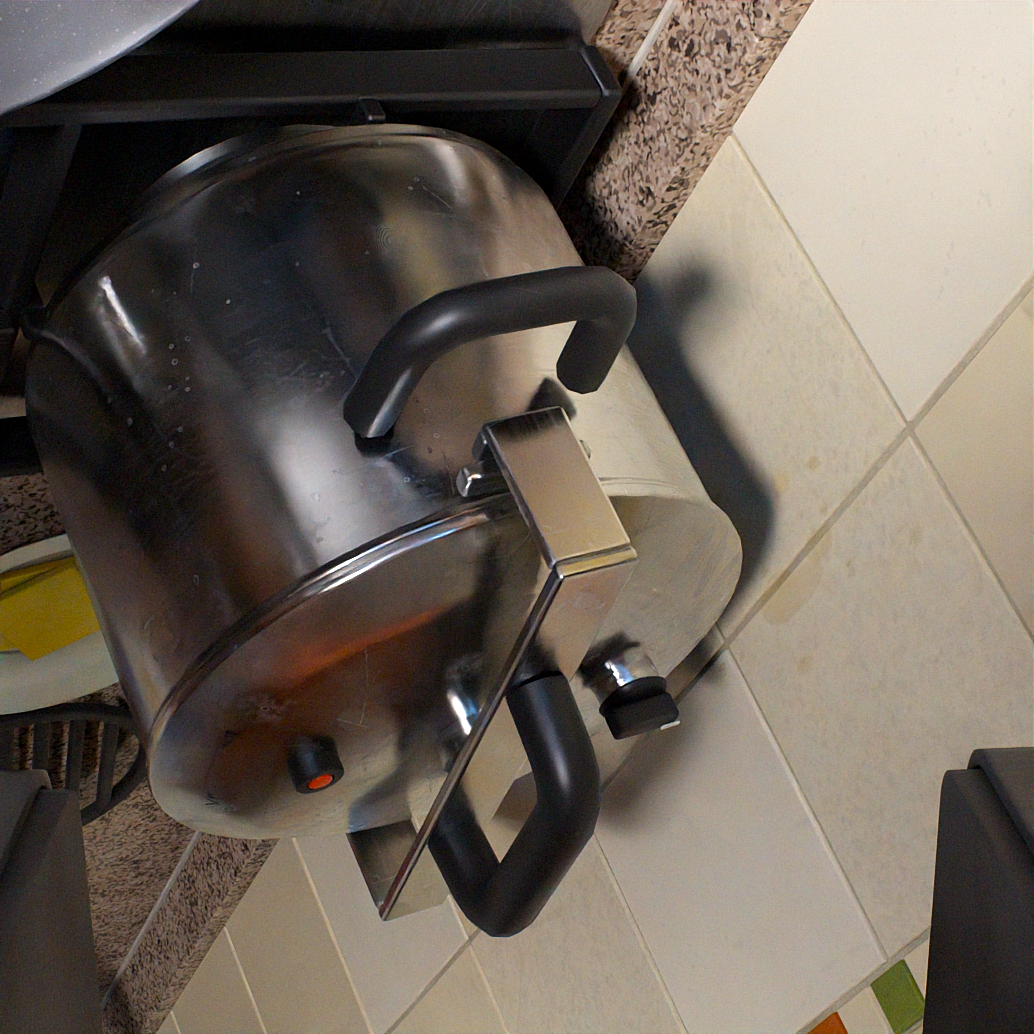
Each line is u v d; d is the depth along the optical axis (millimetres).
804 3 758
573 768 647
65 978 127
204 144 758
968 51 694
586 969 983
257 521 645
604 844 956
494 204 719
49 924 123
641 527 666
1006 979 119
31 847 123
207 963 1402
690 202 838
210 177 699
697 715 881
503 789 733
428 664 663
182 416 669
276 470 648
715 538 702
